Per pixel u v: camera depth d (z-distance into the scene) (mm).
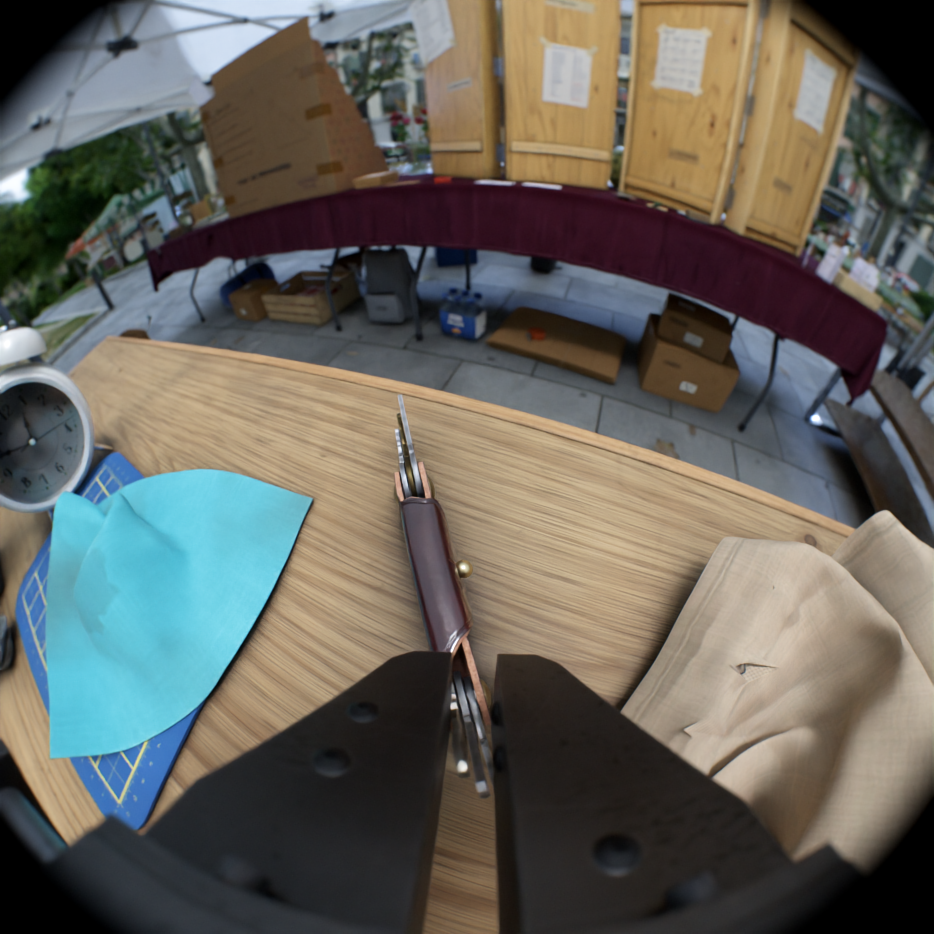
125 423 225
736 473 1014
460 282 1959
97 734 72
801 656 77
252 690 108
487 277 1997
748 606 86
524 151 775
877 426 910
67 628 97
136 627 97
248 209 1128
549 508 156
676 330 1065
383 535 152
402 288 1519
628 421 1186
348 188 1016
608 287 1914
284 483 173
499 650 120
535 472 169
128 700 91
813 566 81
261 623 127
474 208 889
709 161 557
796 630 81
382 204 967
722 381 1078
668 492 156
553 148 757
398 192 917
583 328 1504
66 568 110
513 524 152
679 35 308
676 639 100
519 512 156
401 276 1474
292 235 1164
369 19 901
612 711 52
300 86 625
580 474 166
